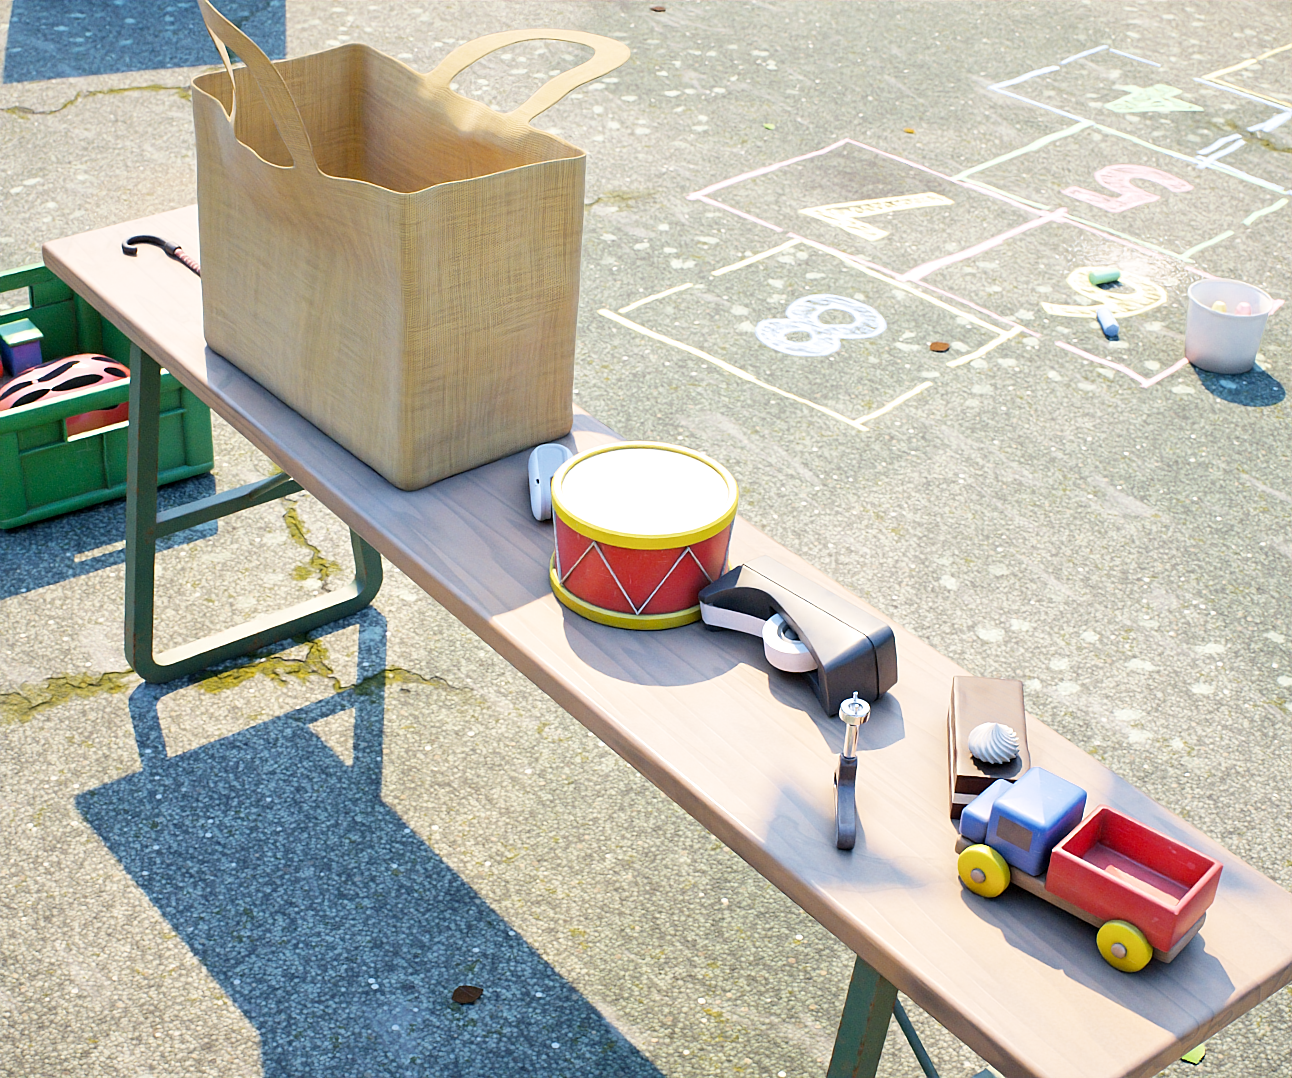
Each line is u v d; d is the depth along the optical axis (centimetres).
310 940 200.5
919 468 282.2
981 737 145.6
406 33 424.9
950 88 410.2
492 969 198.3
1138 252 346.7
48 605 246.4
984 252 343.4
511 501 181.0
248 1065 186.2
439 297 173.9
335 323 183.3
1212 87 420.1
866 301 325.5
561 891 208.2
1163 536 270.0
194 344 203.5
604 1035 191.6
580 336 311.1
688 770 150.7
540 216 177.5
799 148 378.8
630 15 439.9
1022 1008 131.3
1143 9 462.6
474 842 213.9
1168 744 232.3
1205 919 135.8
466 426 182.0
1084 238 350.5
